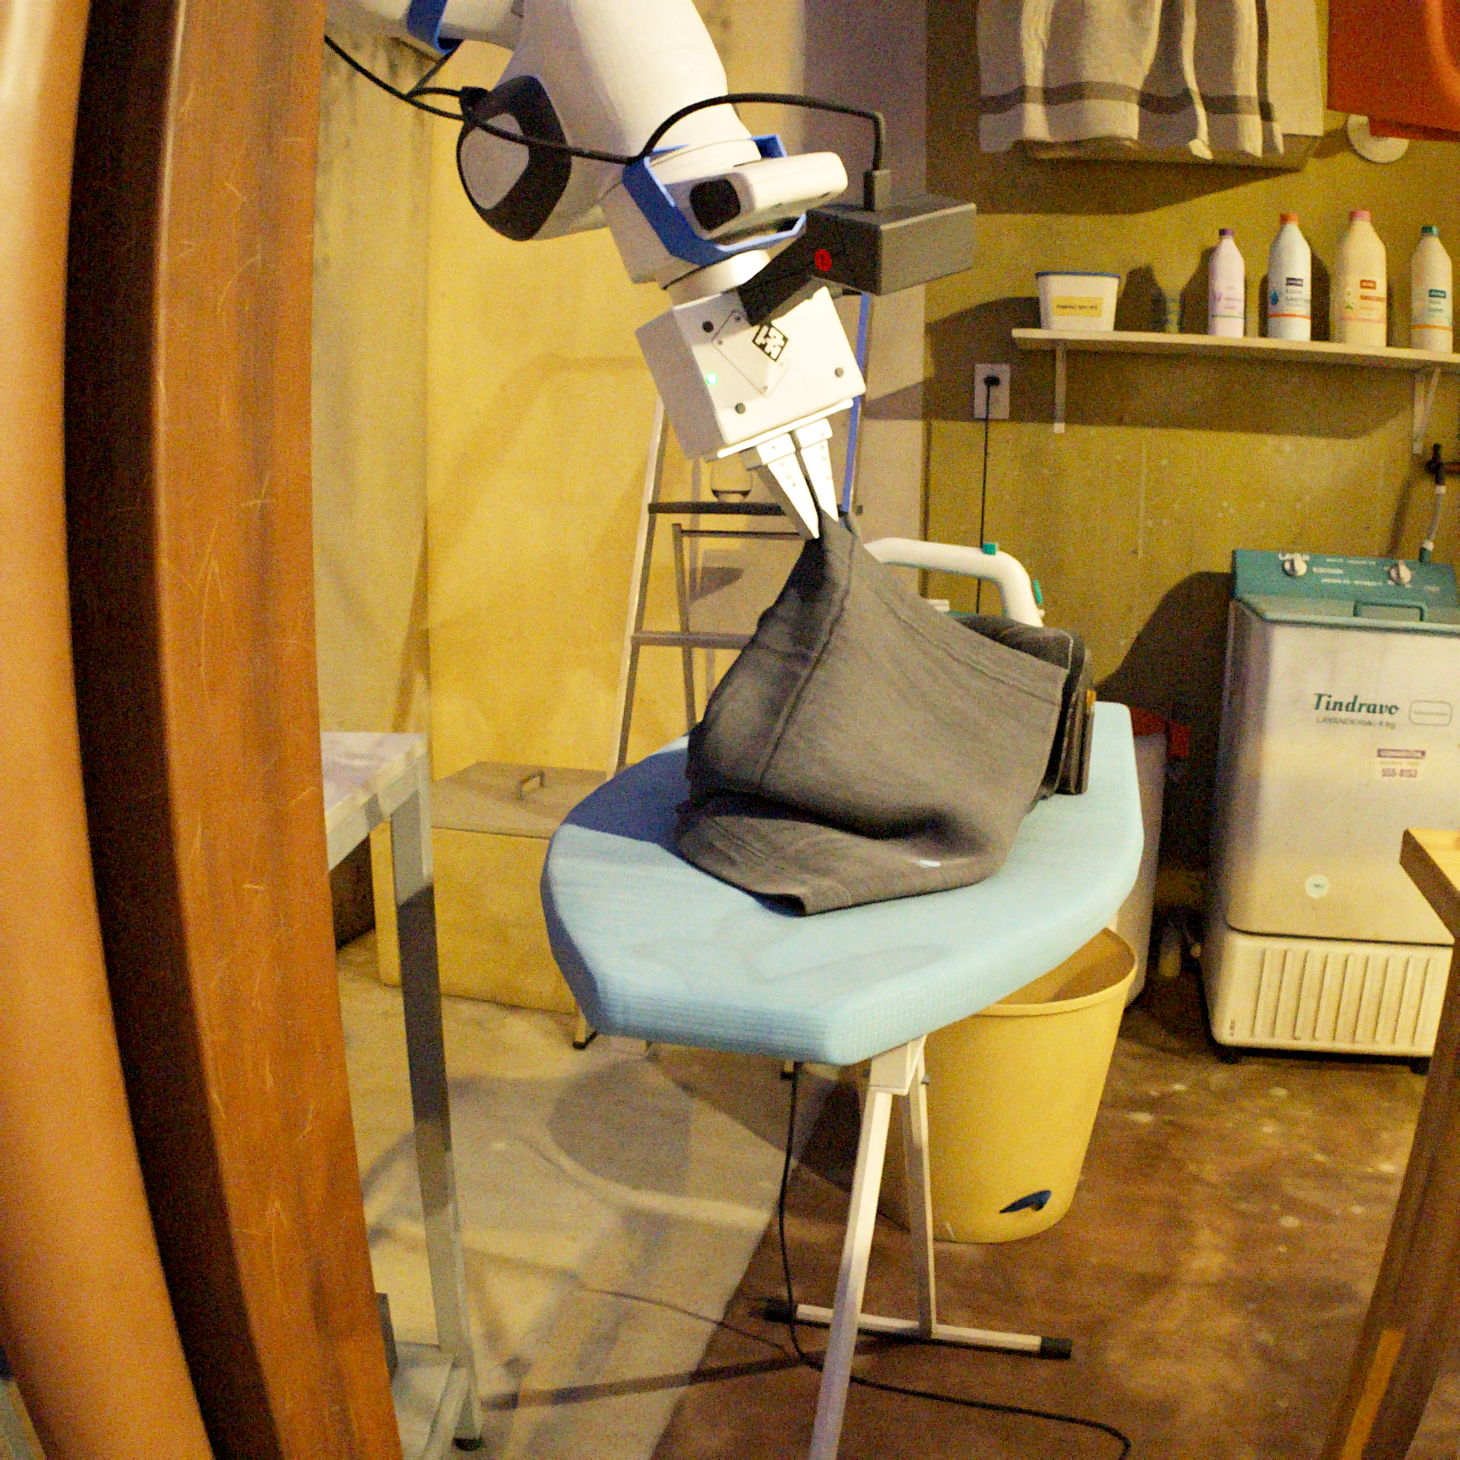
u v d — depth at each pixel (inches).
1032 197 98.82
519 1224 67.43
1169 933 103.95
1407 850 32.30
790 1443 50.41
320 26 16.52
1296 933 83.21
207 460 15.62
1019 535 104.48
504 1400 52.55
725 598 112.24
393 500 112.33
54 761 14.24
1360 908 81.67
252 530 16.72
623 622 115.20
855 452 93.31
